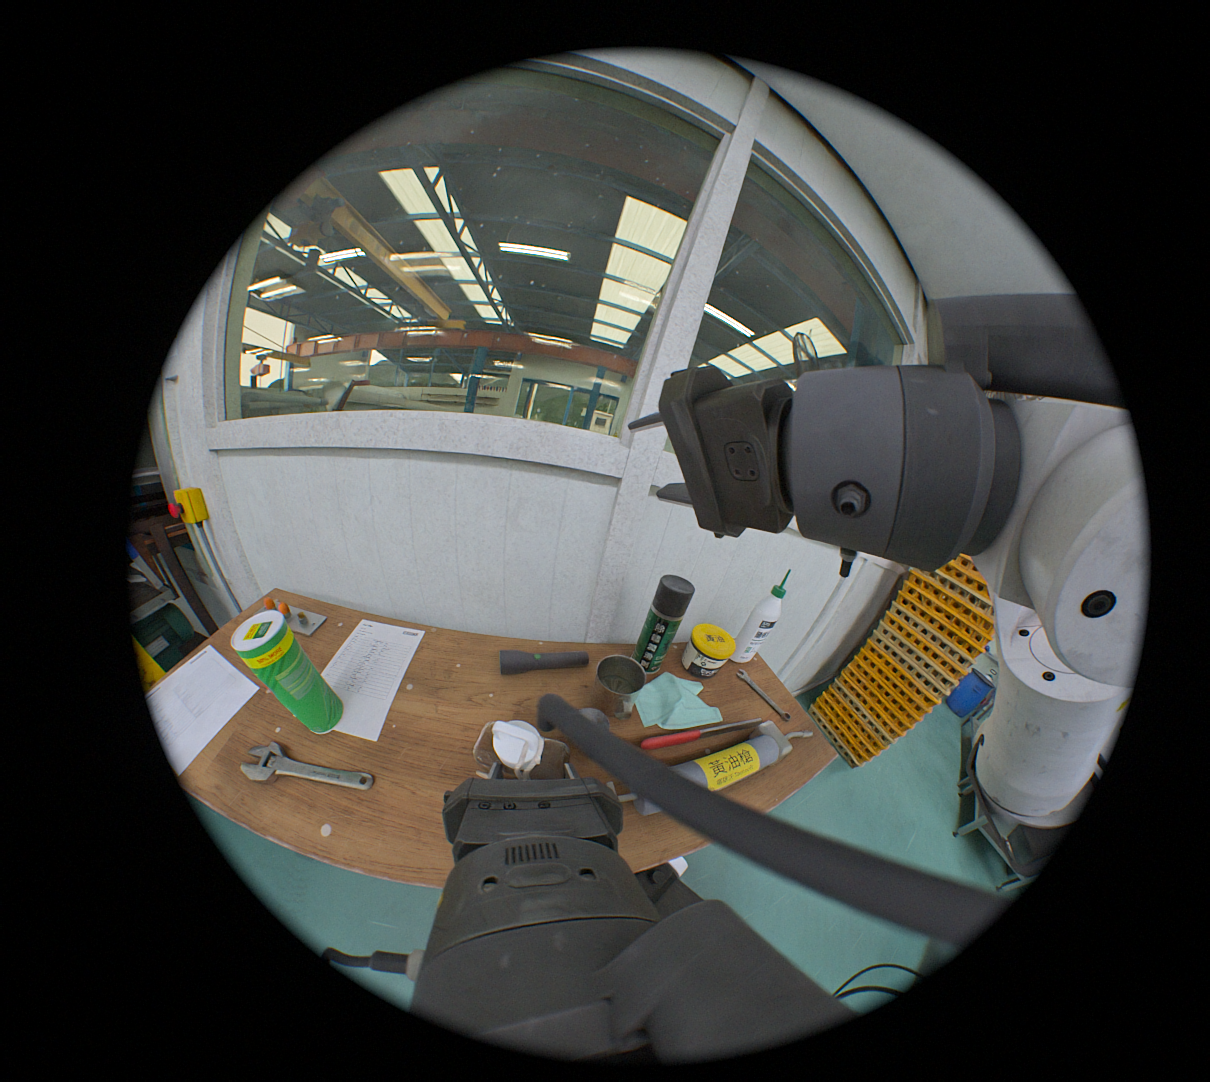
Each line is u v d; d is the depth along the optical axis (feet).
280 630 0.248
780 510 0.369
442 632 1.199
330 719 0.379
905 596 2.653
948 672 1.642
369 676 0.694
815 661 3.900
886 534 0.187
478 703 0.914
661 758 0.934
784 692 1.497
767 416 0.282
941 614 1.985
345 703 0.505
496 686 1.048
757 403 0.270
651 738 0.943
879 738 2.365
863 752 2.523
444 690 0.883
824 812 1.883
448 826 0.195
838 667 5.297
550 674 1.255
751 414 0.290
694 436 0.391
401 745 0.536
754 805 0.704
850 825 1.539
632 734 1.038
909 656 2.382
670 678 1.357
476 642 1.255
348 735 0.412
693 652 1.501
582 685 1.255
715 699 1.367
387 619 1.051
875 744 2.474
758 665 1.763
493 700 0.967
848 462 0.186
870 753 2.389
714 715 1.238
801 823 1.795
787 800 2.210
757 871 1.239
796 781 0.811
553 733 0.927
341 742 0.368
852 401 0.164
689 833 0.584
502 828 0.197
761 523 0.413
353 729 0.447
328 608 0.815
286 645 0.262
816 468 0.221
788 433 0.275
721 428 0.347
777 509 0.362
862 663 3.208
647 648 1.388
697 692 1.373
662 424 0.474
